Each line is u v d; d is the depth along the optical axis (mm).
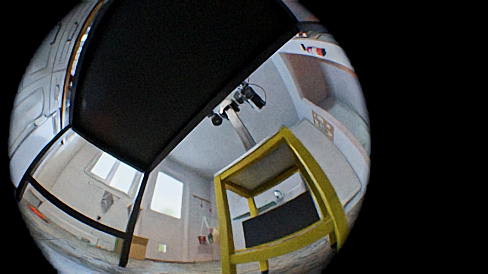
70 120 630
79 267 140
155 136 780
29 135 364
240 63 473
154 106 643
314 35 408
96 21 259
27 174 258
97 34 332
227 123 2479
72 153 1365
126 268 397
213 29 376
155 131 754
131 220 640
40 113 428
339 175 876
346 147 777
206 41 418
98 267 235
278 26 299
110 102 616
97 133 768
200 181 3571
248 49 421
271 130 2519
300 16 628
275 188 2081
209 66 498
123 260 436
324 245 209
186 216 2476
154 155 895
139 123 716
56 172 1008
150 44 425
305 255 264
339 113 1822
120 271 304
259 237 270
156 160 862
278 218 259
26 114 268
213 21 349
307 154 231
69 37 284
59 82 487
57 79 445
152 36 399
